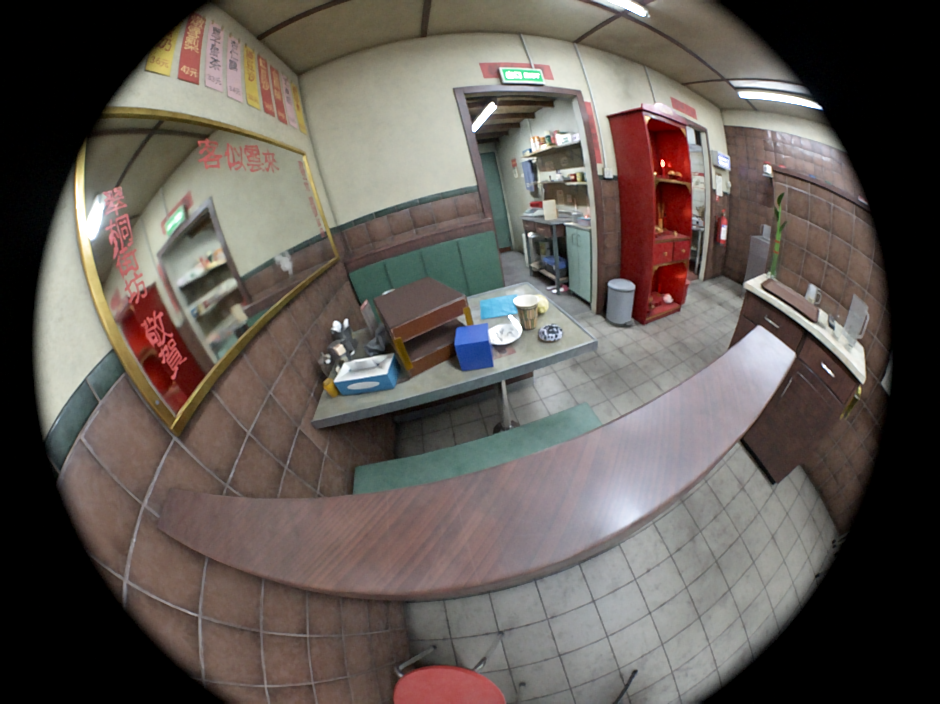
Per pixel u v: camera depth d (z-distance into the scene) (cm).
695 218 221.9
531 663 35.0
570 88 104.5
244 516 14.5
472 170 137.9
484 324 77.3
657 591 43.1
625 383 143.1
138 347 16.2
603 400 138.1
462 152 130.1
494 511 14.3
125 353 12.7
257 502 16.1
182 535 9.9
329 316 108.0
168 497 14.1
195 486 21.8
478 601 65.1
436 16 51.8
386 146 119.4
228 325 43.1
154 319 20.5
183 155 19.5
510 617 56.3
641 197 134.6
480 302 114.5
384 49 74.5
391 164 126.9
